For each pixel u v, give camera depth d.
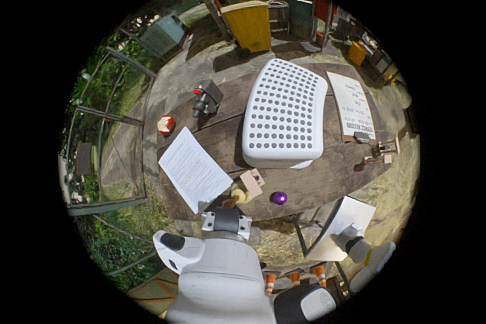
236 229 0.125
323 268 0.730
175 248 0.073
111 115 1.004
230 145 0.389
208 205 0.389
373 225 0.565
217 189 0.382
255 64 1.236
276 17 0.858
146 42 1.005
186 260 0.063
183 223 1.400
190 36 1.842
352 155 0.264
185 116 0.459
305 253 0.407
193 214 0.420
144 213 1.732
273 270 0.981
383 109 0.591
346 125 0.270
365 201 0.721
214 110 0.397
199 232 1.323
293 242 0.978
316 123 0.200
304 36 0.959
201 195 0.398
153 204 1.649
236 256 0.075
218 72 1.390
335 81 0.277
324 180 0.295
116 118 1.132
